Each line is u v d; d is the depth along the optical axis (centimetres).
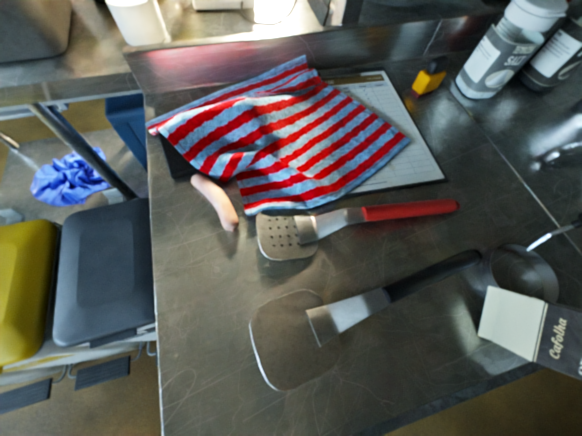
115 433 94.4
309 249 37.2
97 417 96.2
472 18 55.6
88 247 63.3
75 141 63.6
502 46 45.8
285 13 62.5
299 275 36.0
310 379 29.4
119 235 65.1
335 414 29.1
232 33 57.6
